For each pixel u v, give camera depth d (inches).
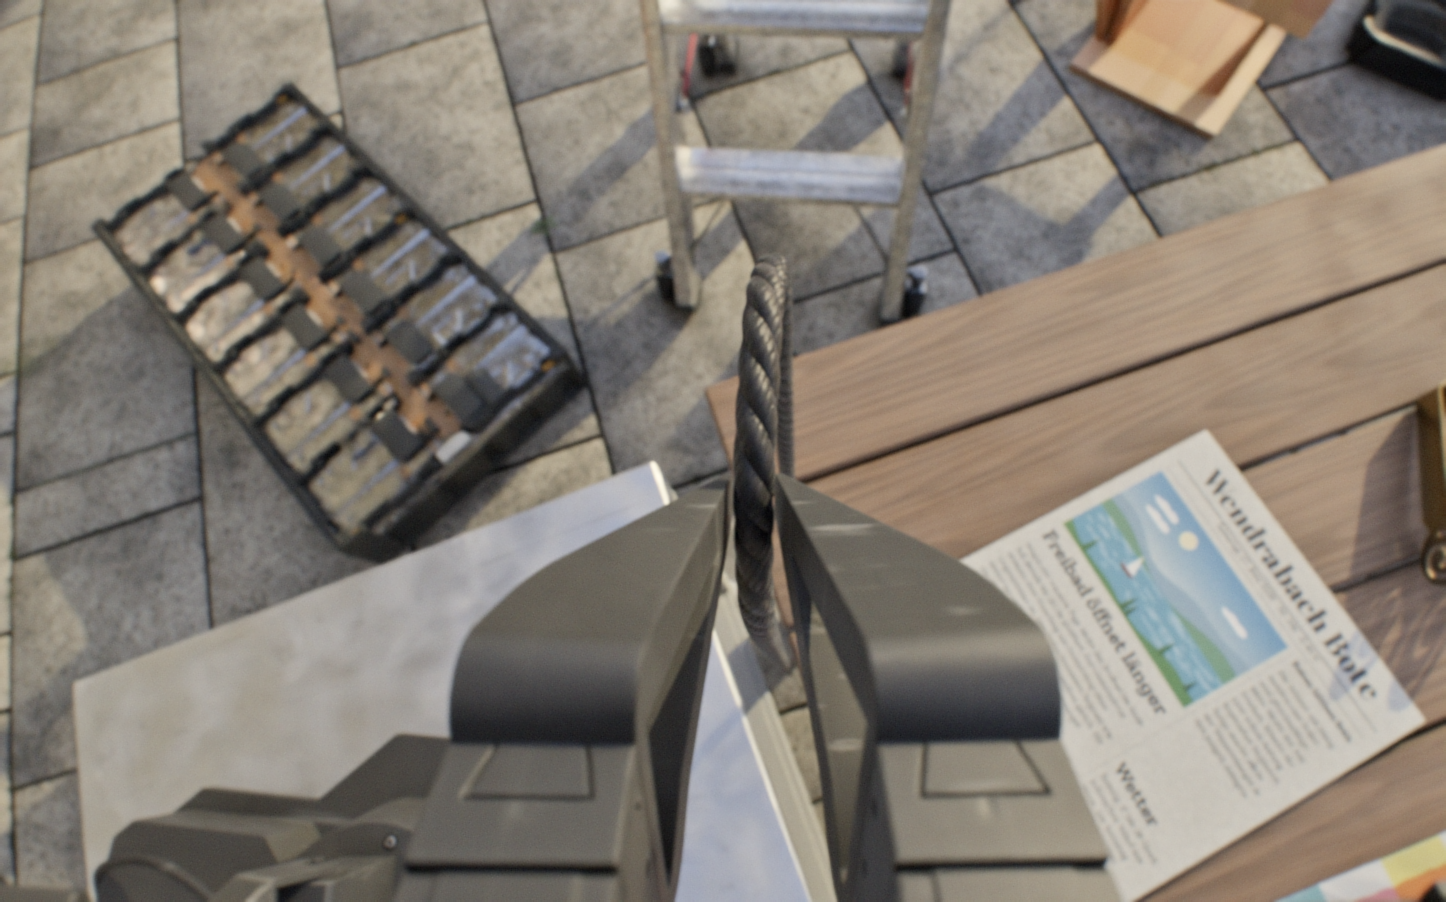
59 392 57.41
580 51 65.82
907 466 20.64
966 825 2.48
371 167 54.94
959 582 3.37
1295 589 18.60
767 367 5.22
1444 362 20.62
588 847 2.43
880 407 21.28
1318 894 16.52
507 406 48.69
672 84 41.43
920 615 3.04
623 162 61.26
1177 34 61.18
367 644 19.89
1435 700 17.73
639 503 20.74
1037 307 22.03
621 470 52.15
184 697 19.71
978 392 21.24
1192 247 22.38
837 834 3.83
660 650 3.15
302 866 13.19
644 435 52.92
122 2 72.51
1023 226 56.68
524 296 57.49
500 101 64.43
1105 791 17.36
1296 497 19.63
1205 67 59.84
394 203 54.66
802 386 21.66
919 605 3.14
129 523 53.96
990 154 59.16
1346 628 18.20
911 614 3.06
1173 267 22.19
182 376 57.15
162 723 19.51
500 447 51.50
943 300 54.99
